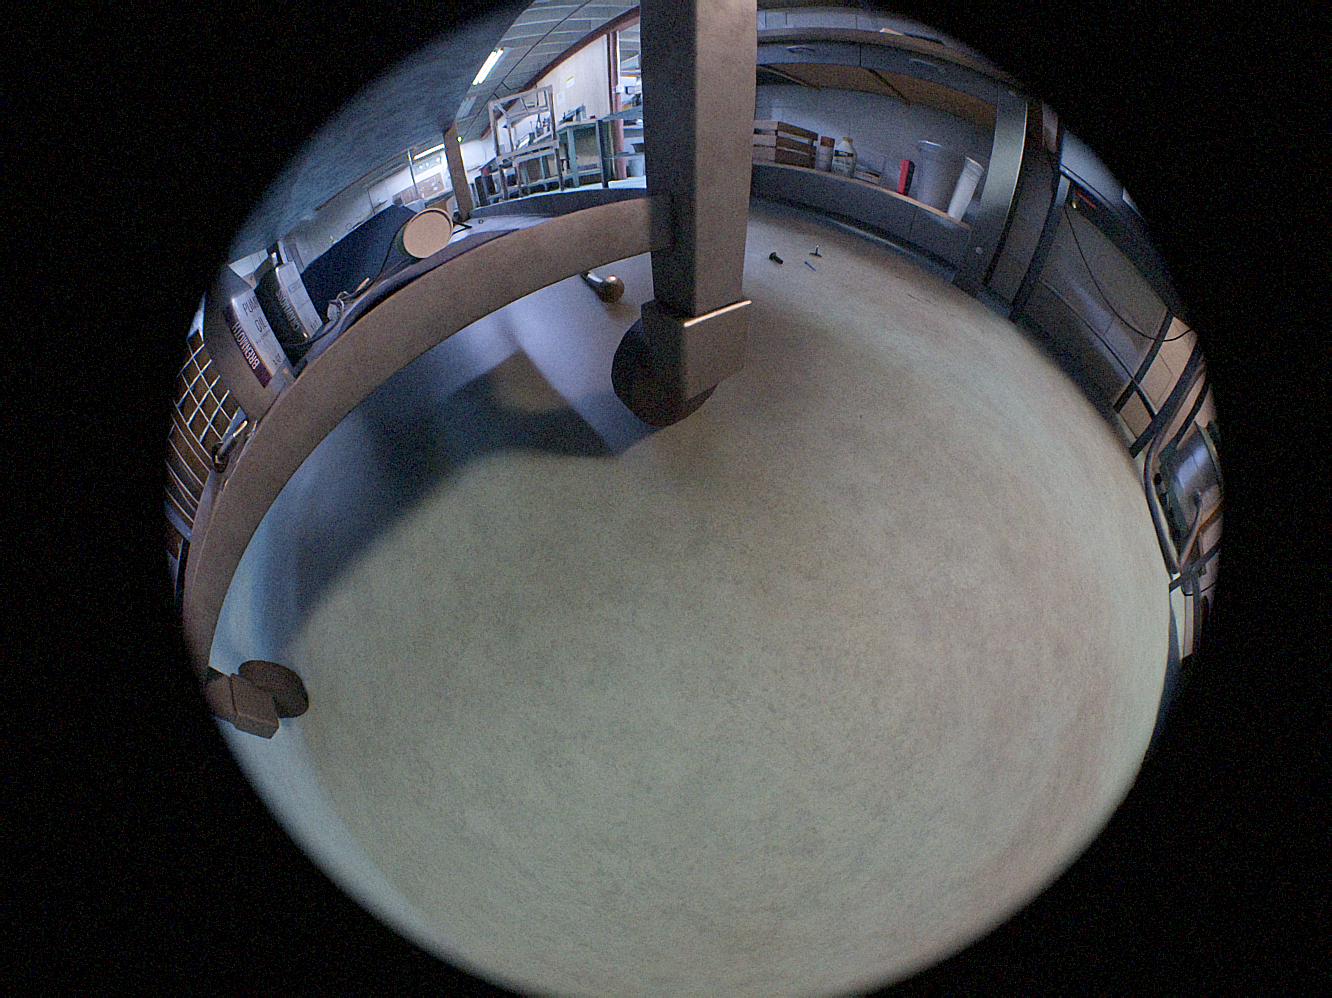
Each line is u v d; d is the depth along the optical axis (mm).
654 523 232
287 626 145
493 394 315
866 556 217
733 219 125
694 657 184
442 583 202
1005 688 148
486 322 422
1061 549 205
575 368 331
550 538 225
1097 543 201
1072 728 96
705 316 167
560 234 96
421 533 224
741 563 216
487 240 168
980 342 432
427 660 169
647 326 185
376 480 256
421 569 207
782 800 133
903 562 213
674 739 157
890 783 129
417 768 120
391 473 260
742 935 64
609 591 206
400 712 142
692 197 105
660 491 246
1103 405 438
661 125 79
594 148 2112
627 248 121
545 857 101
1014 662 157
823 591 205
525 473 256
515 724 155
